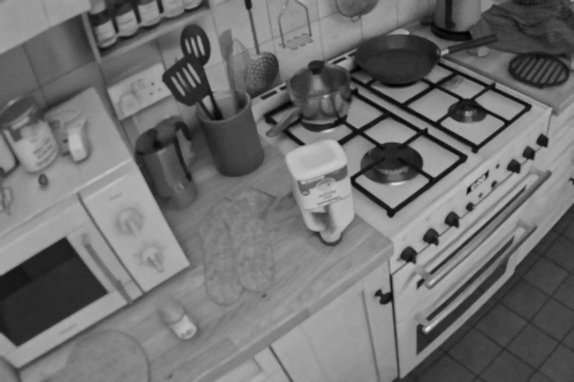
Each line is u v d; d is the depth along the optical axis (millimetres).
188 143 1027
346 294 861
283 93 1238
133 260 692
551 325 1582
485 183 1100
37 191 592
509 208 1142
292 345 805
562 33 1414
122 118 957
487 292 1534
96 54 797
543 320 1605
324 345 908
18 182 606
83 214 592
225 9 1077
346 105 1155
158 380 603
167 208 931
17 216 544
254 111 1191
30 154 600
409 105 1253
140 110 1013
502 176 1160
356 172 998
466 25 1469
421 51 1395
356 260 828
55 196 585
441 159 1077
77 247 598
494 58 1399
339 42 1397
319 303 769
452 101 1262
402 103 1221
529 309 1653
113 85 918
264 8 1158
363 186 1015
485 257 1333
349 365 1045
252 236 865
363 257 834
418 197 983
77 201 582
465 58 1402
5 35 471
